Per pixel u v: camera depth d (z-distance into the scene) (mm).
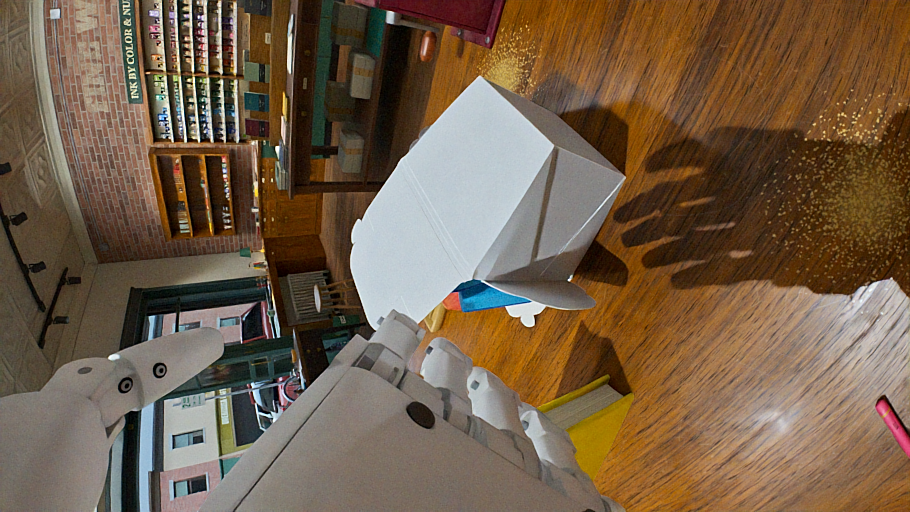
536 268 261
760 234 186
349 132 2850
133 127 3857
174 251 4990
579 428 232
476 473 56
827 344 157
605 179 248
